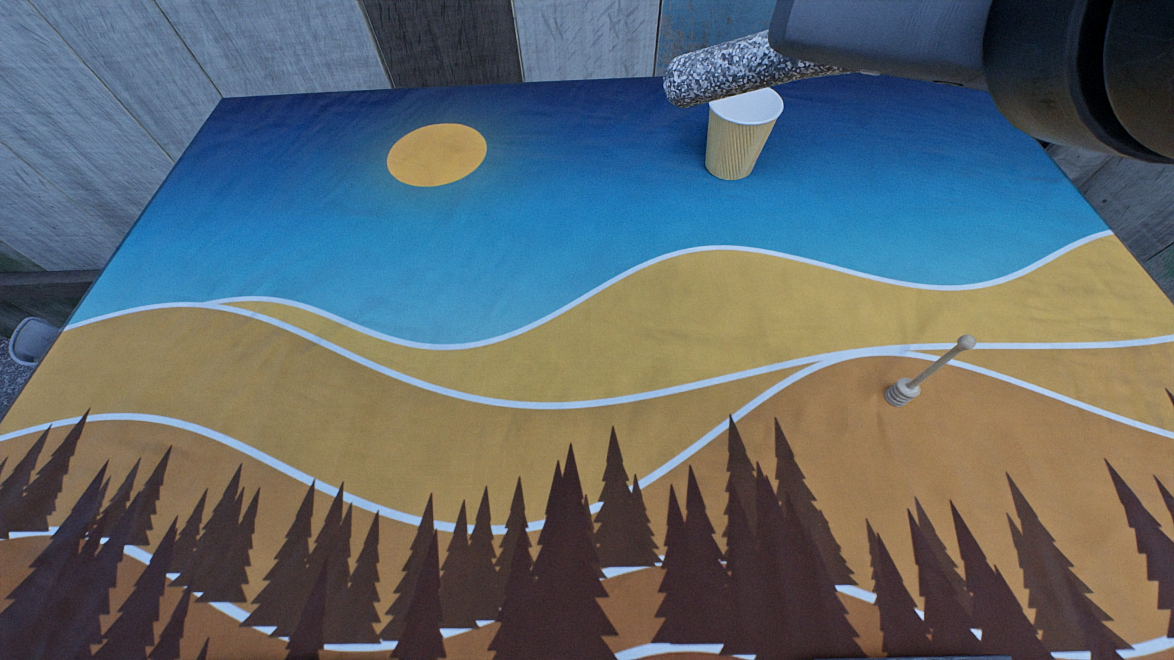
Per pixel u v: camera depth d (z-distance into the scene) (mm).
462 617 368
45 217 1128
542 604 371
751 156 593
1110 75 80
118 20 760
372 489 425
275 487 429
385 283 555
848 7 122
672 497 411
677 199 612
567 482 422
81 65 820
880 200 597
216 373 498
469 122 723
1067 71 87
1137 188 870
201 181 673
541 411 460
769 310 513
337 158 688
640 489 416
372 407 469
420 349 504
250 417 468
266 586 385
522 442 443
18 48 793
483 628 364
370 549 398
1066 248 544
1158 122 76
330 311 536
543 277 551
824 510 400
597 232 586
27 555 405
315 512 416
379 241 593
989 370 464
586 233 586
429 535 402
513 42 800
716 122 567
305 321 530
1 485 440
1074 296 507
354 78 849
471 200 627
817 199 602
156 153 978
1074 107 90
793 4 131
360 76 846
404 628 365
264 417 468
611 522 402
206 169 688
